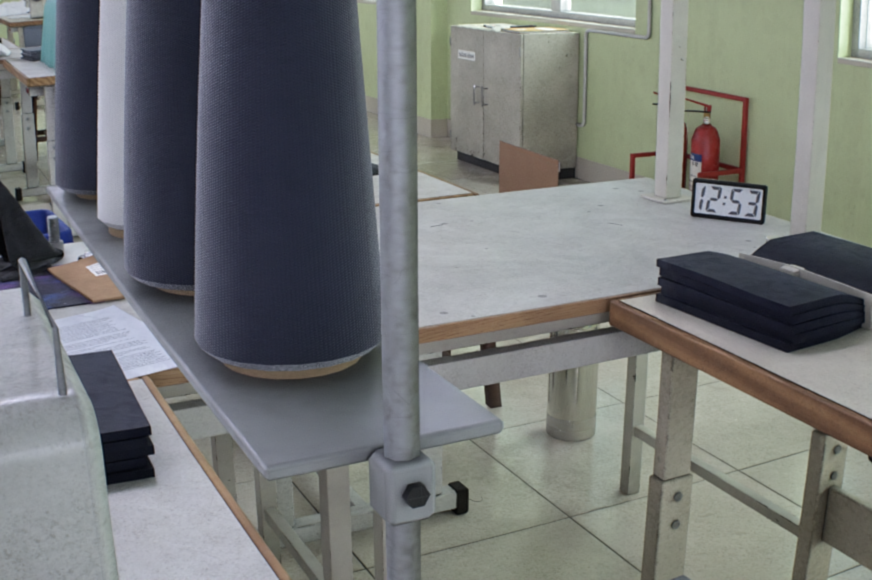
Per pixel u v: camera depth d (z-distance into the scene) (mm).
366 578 2314
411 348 372
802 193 1922
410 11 341
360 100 442
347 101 433
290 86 417
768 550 2392
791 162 4712
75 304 1633
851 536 1864
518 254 1894
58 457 542
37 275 1775
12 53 5955
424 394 439
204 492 1075
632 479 2650
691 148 5000
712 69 5084
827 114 1882
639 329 1597
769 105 4781
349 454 390
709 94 5080
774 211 4853
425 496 382
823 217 4585
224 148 428
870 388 1313
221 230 436
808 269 1626
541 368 1654
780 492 2652
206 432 1444
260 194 426
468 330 1575
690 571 2321
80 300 1651
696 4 5111
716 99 5092
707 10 5049
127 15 537
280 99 418
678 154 2263
